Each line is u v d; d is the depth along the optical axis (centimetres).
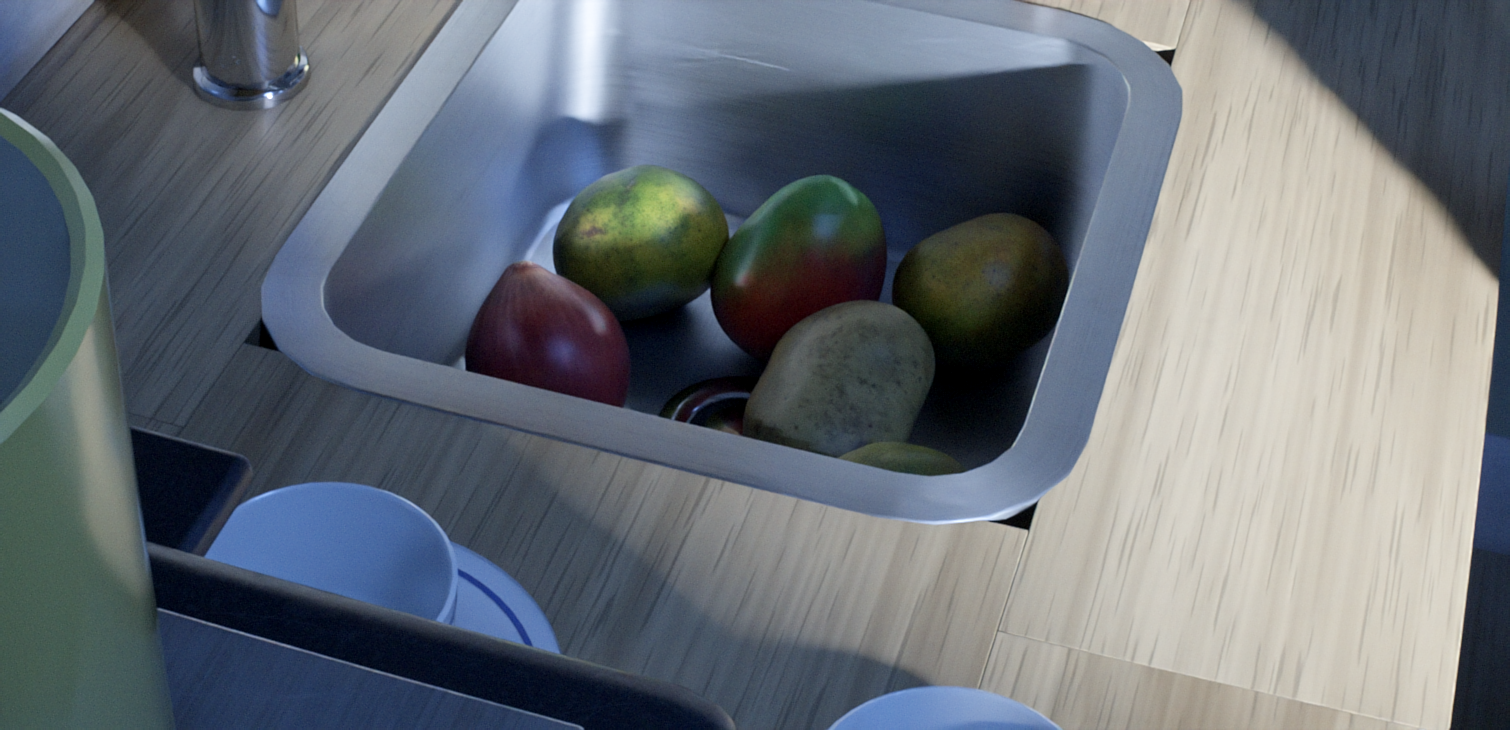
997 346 108.7
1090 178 112.3
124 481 25.8
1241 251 98.0
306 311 92.9
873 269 109.6
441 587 75.3
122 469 25.7
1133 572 84.0
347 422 88.4
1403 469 88.4
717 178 119.9
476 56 106.5
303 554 77.5
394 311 103.2
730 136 118.1
